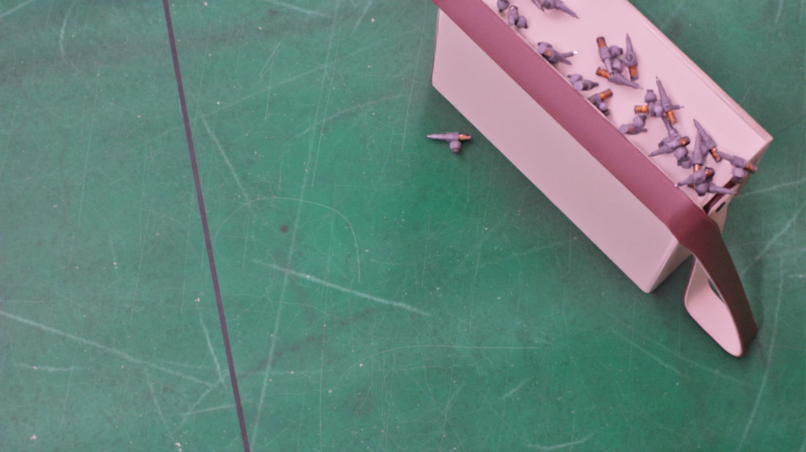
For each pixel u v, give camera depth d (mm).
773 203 2056
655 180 1706
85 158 2044
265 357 1977
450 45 1946
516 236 2032
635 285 2018
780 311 2014
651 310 2010
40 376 1961
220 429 1949
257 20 2107
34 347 1971
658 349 1995
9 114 2058
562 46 1775
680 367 1990
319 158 2054
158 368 1969
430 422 1960
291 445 1947
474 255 2023
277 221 2028
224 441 1945
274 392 1965
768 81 2105
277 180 2044
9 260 2002
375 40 2104
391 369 1978
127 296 1994
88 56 2085
